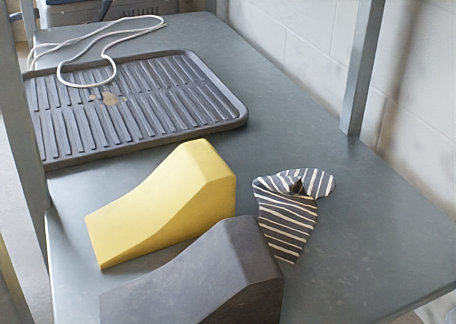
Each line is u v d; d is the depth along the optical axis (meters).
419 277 0.574
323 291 0.551
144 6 1.629
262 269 0.461
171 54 1.173
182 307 0.473
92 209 0.663
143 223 0.598
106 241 0.587
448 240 0.634
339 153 0.819
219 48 1.240
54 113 0.892
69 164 0.745
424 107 0.763
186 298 0.478
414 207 0.695
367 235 0.639
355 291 0.552
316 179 0.745
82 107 0.918
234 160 0.788
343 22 0.938
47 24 1.494
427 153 0.774
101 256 0.568
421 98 0.766
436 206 0.773
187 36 1.311
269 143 0.840
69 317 0.501
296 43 1.137
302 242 0.620
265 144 0.836
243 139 0.848
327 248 0.615
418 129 0.785
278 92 1.023
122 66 1.101
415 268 0.587
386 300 0.541
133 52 1.192
